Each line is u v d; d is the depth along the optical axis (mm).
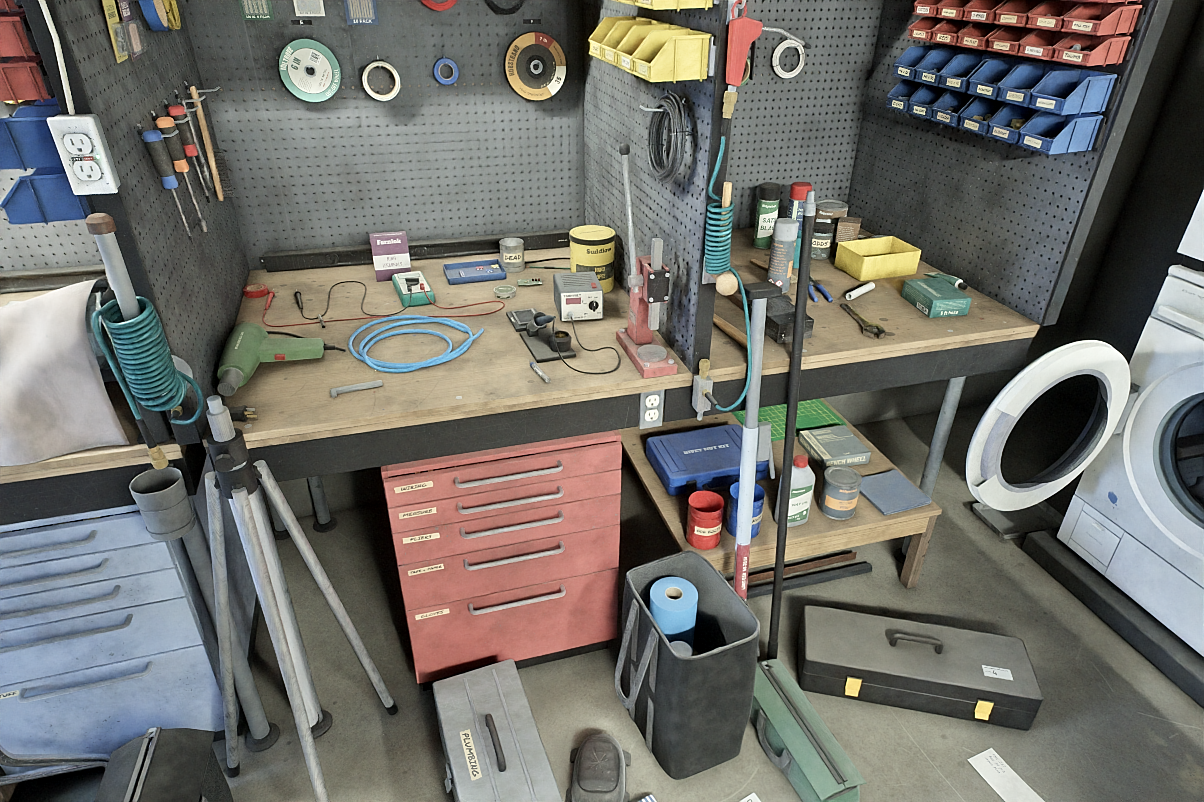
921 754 1977
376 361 1761
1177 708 2115
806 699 1991
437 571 1846
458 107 2202
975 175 2139
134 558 1594
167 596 1662
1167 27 2785
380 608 2381
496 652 2045
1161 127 2969
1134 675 2206
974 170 2140
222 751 1963
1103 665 2234
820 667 2074
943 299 2006
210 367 1637
